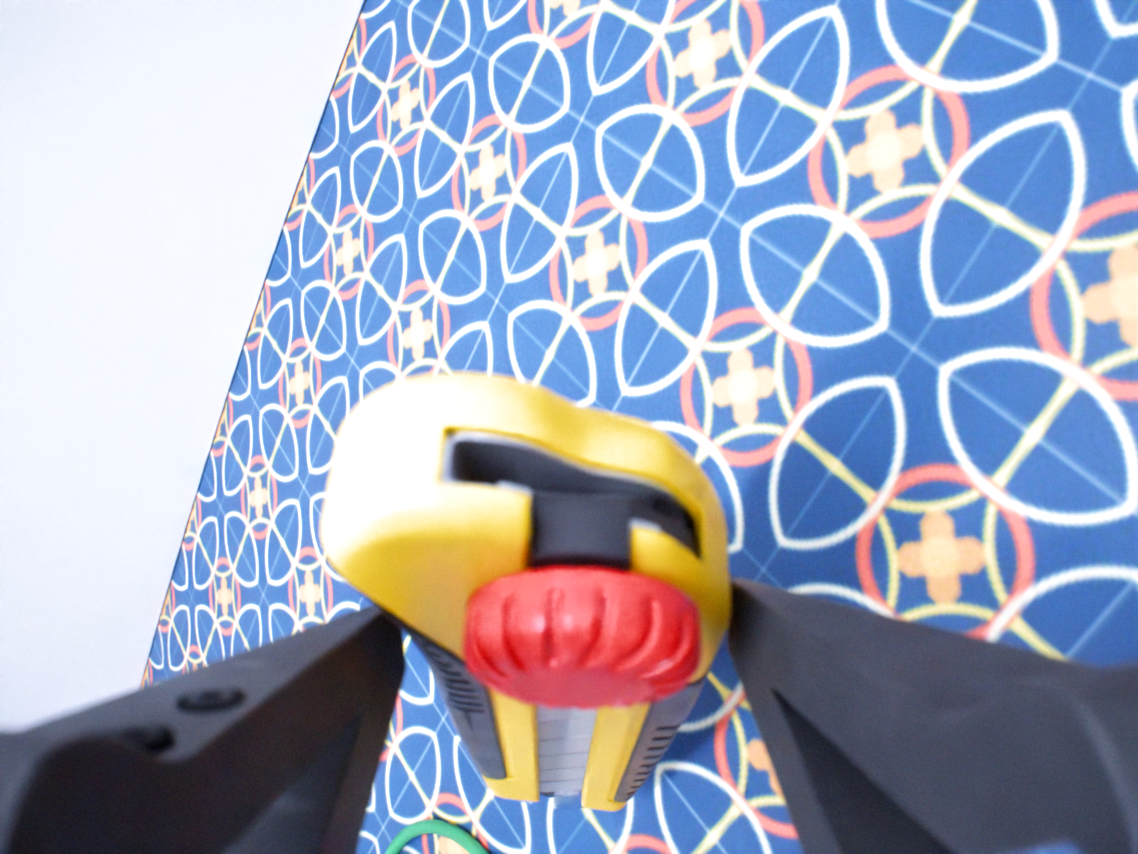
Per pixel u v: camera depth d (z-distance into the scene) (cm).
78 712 7.2
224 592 41.6
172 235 35.5
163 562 45.6
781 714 9.8
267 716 7.6
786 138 20.3
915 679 7.1
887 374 18.4
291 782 8.0
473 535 8.3
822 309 19.6
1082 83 15.7
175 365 39.2
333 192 35.2
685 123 22.5
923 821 6.5
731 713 20.9
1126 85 15.1
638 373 23.4
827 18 19.6
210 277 37.6
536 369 26.2
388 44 32.8
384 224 32.4
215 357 40.1
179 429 41.3
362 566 9.0
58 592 42.7
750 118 21.0
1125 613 15.0
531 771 17.3
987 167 17.0
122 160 32.5
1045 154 16.2
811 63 19.9
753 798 20.4
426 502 8.1
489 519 8.2
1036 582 16.1
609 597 8.4
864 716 7.6
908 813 8.7
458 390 8.7
